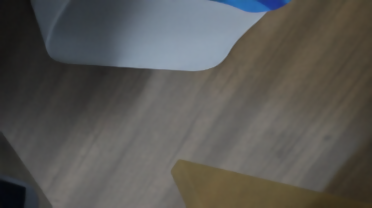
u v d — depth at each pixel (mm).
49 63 229
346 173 317
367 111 295
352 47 269
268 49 256
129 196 281
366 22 263
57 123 246
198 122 267
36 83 233
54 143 251
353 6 256
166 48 193
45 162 255
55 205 271
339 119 292
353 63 274
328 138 298
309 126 289
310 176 310
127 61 193
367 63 277
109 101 247
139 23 181
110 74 240
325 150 302
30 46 223
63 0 168
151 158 271
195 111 263
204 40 194
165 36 189
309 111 283
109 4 170
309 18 253
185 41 193
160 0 171
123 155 266
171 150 272
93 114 249
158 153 271
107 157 264
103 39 184
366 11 260
